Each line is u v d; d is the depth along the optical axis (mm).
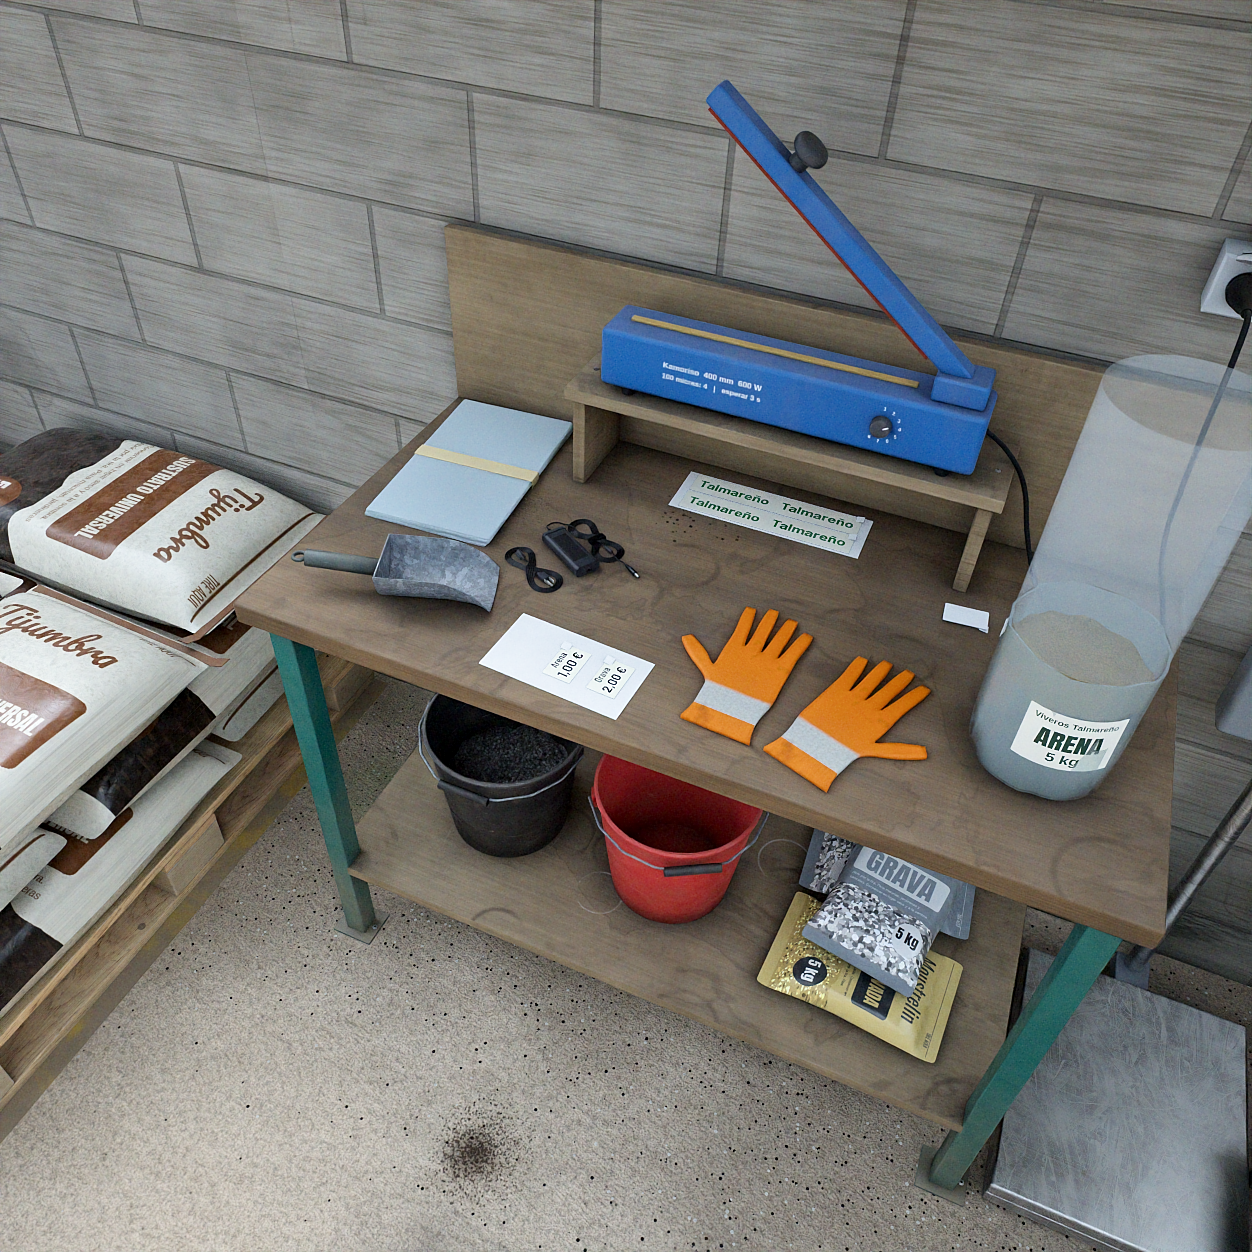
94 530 1959
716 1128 1755
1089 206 1273
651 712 1297
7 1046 1787
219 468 2140
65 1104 1742
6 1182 1651
